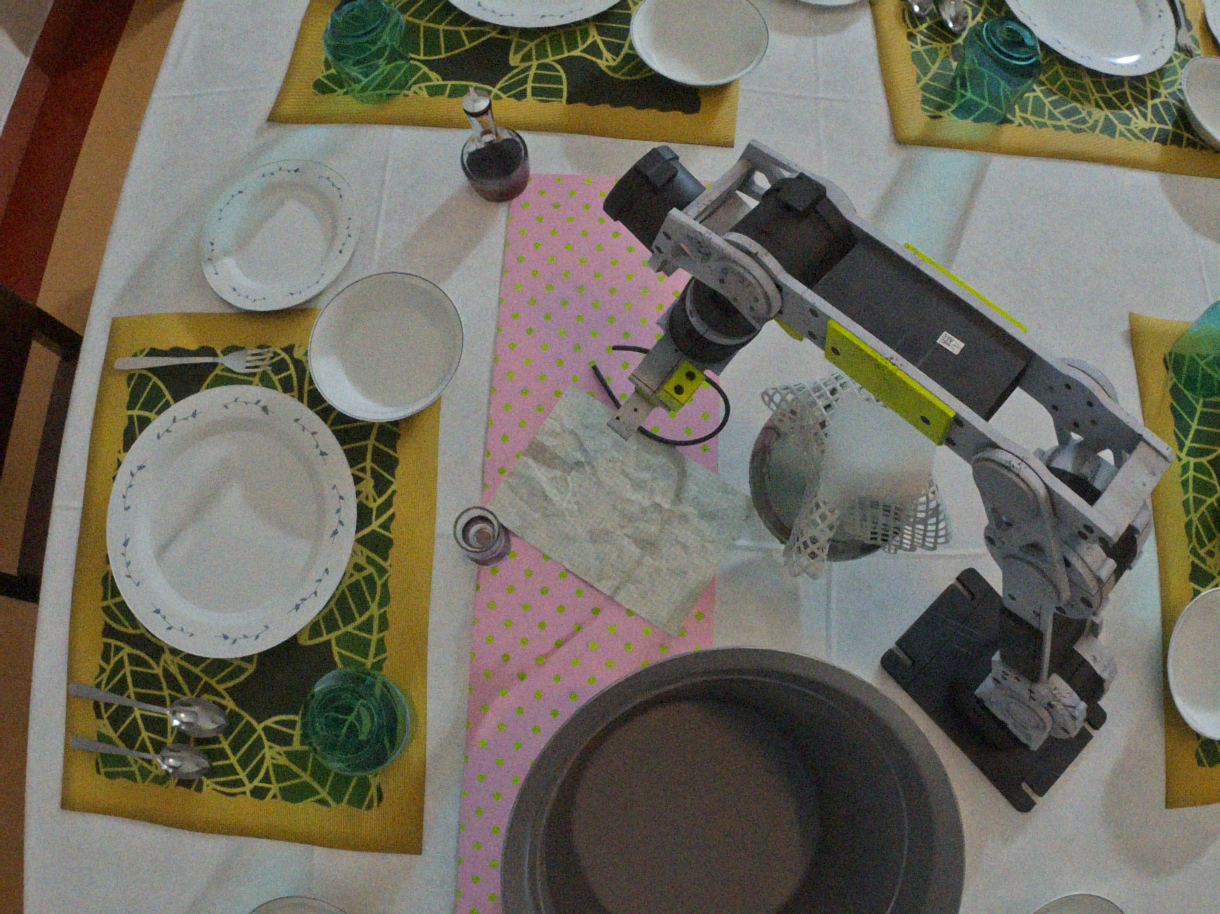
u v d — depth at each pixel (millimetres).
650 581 848
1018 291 921
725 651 555
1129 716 809
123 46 1941
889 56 994
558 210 944
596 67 990
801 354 904
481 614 843
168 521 862
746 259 505
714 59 986
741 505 867
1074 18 1011
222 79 1003
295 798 801
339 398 859
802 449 688
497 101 980
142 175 972
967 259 930
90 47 1946
